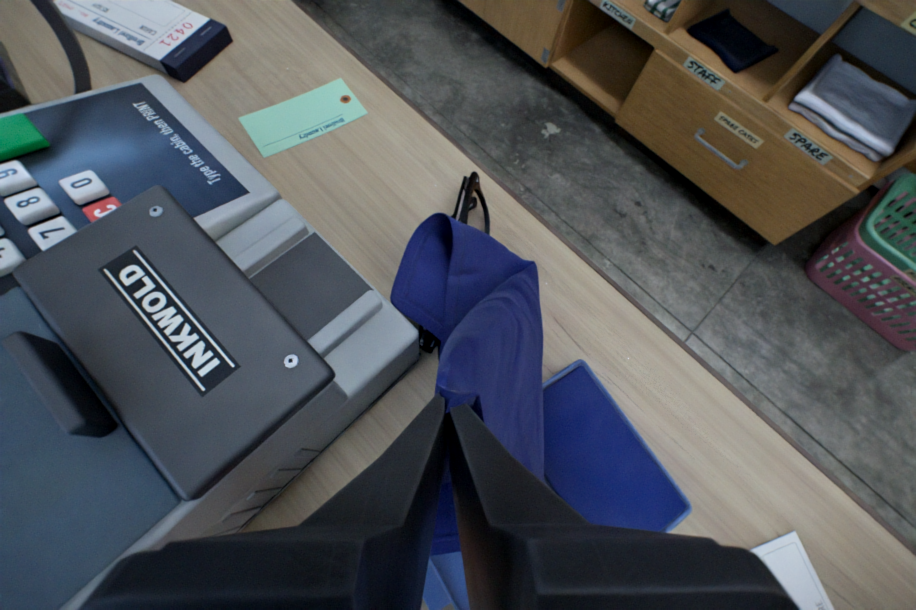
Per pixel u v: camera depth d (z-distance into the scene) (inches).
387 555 2.26
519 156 60.47
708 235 58.13
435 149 13.94
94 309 6.17
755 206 52.38
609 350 11.76
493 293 9.71
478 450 3.48
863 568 10.19
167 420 5.68
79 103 9.42
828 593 9.91
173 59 13.60
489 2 62.53
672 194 60.34
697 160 54.17
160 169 9.03
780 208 50.28
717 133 50.14
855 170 42.71
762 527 10.34
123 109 9.62
